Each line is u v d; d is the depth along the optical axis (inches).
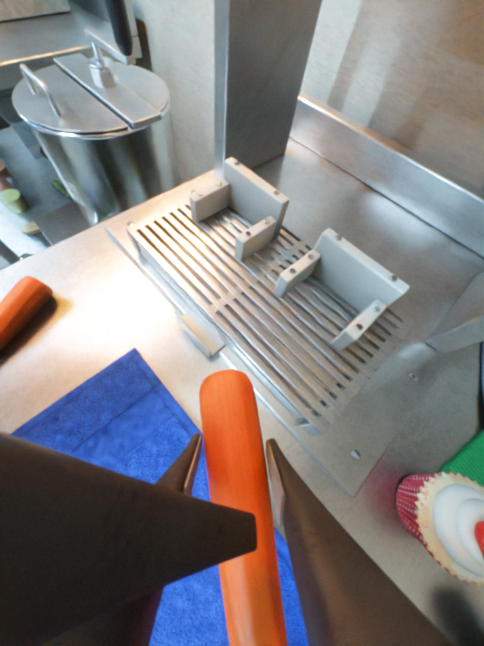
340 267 8.90
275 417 9.16
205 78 23.07
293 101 13.65
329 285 9.87
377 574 2.08
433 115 13.40
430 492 7.12
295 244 10.95
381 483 8.56
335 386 8.18
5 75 20.75
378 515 8.14
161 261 10.01
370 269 8.04
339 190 14.99
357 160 15.67
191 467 3.51
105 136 15.44
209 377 4.68
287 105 13.55
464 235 13.86
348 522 8.00
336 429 8.81
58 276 11.42
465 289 12.06
